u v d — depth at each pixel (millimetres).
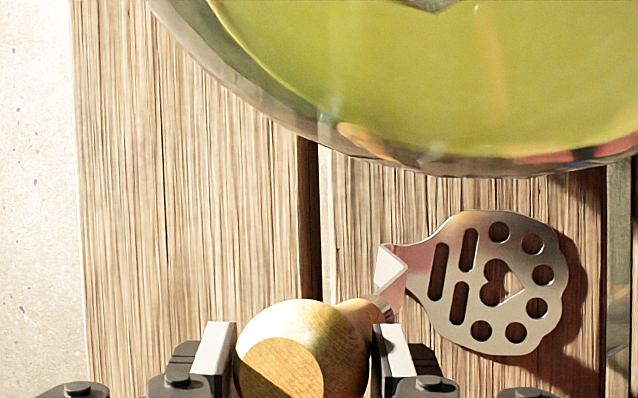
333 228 335
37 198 1076
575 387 312
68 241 1067
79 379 1080
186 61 348
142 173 358
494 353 318
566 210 308
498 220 313
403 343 194
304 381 182
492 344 318
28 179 1077
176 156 353
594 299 307
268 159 341
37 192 1075
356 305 224
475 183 317
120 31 356
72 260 1068
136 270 363
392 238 328
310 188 346
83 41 361
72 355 1080
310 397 182
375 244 330
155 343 363
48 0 1048
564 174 307
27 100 1068
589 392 311
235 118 343
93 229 367
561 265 308
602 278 306
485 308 317
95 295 370
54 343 1087
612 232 714
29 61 1063
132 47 354
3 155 1086
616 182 710
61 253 1072
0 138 1085
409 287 325
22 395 1110
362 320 214
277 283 344
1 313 1108
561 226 309
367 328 213
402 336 198
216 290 352
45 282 1083
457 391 165
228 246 349
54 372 1091
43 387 1098
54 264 1076
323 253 969
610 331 721
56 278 1077
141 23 352
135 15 353
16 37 1066
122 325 367
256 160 342
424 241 322
